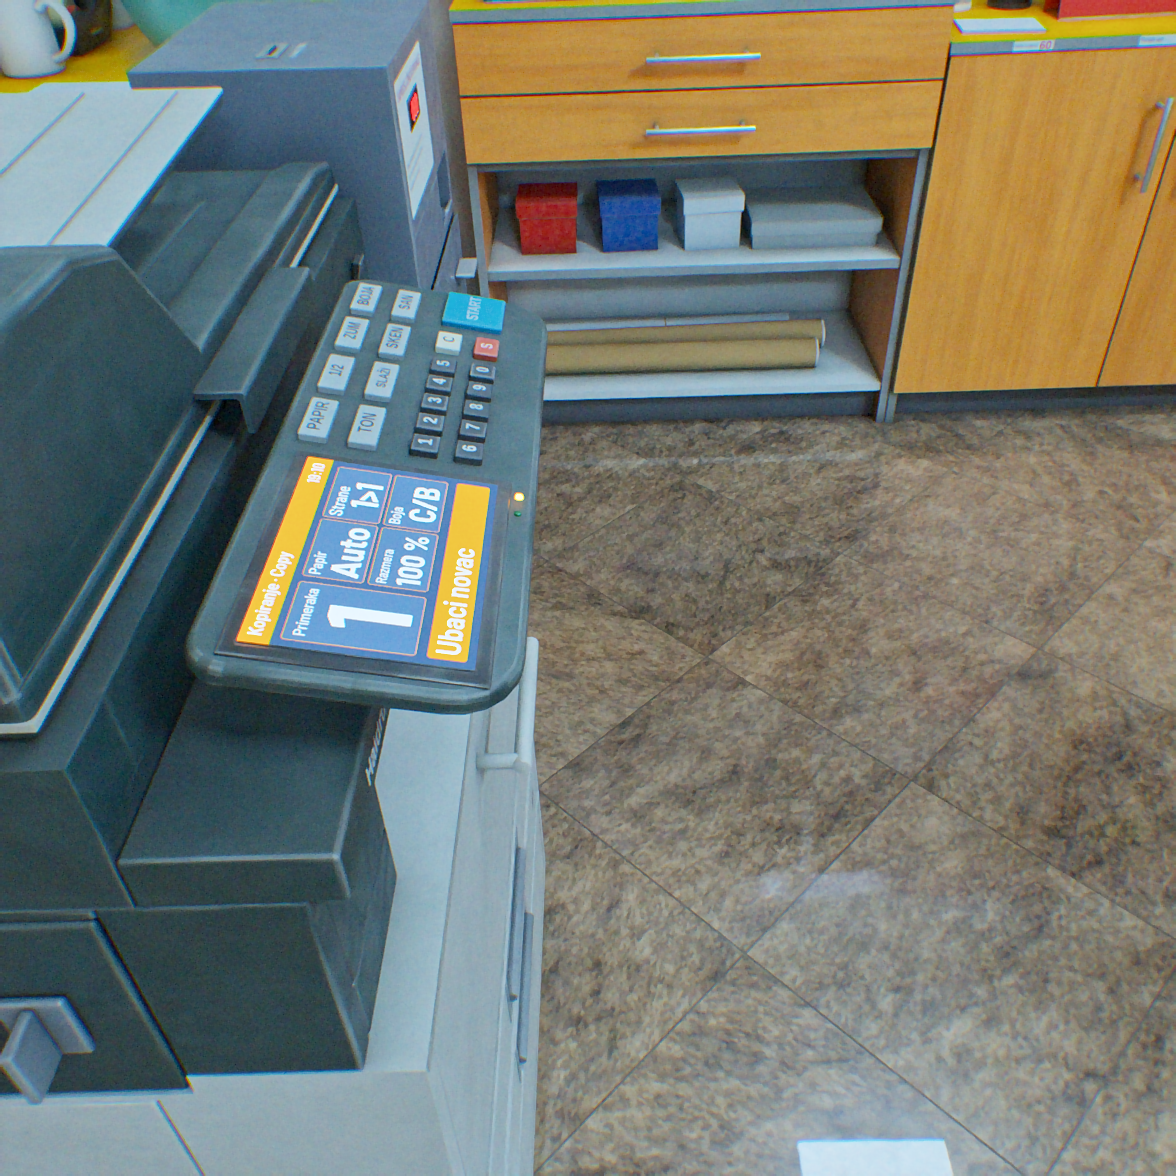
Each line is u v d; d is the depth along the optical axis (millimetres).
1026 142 1987
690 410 2412
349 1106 539
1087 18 1983
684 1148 1179
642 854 1487
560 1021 1299
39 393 385
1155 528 2046
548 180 2427
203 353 544
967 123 1965
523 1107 1009
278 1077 520
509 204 2461
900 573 1962
